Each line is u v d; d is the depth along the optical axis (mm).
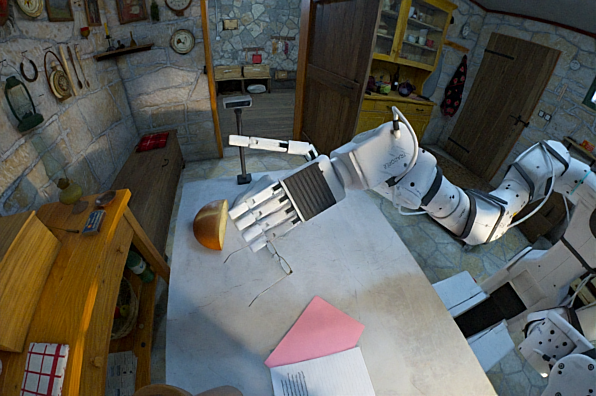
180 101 1844
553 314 197
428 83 2249
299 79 2154
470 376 342
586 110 1042
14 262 329
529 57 1446
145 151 1603
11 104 474
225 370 366
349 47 1223
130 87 1578
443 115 2857
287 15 3923
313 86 1882
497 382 784
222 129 3025
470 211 351
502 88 1911
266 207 302
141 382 680
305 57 1875
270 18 3891
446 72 2324
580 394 92
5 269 294
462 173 1713
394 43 1670
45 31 567
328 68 1546
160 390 133
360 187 295
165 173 1576
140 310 934
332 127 1701
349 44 1211
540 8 959
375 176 277
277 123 3277
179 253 572
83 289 450
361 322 462
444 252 1557
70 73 845
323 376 370
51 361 281
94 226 597
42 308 373
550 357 164
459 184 1561
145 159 1507
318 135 1999
